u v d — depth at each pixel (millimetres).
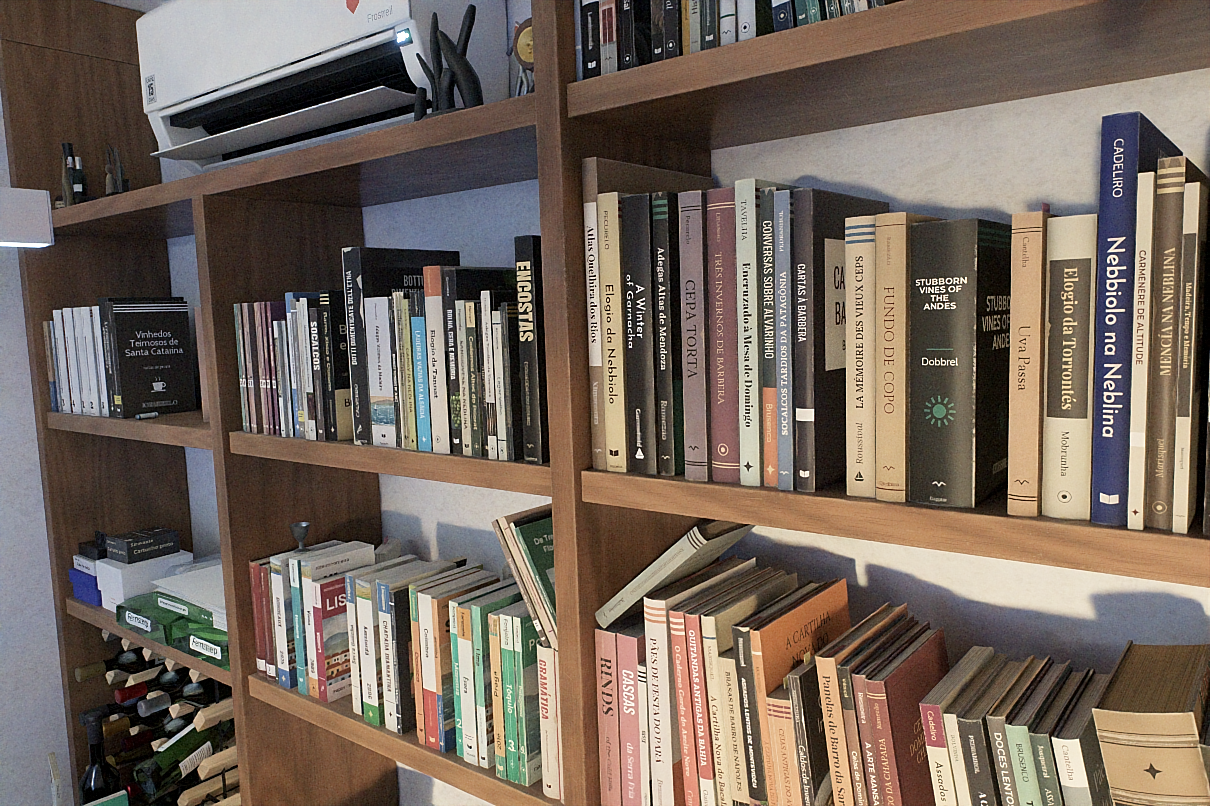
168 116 1696
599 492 975
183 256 2078
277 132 1512
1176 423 643
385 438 1226
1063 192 924
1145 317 645
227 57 1519
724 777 935
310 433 1327
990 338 765
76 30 1947
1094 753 736
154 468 2114
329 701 1384
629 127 1009
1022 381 703
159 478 2124
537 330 1028
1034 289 692
